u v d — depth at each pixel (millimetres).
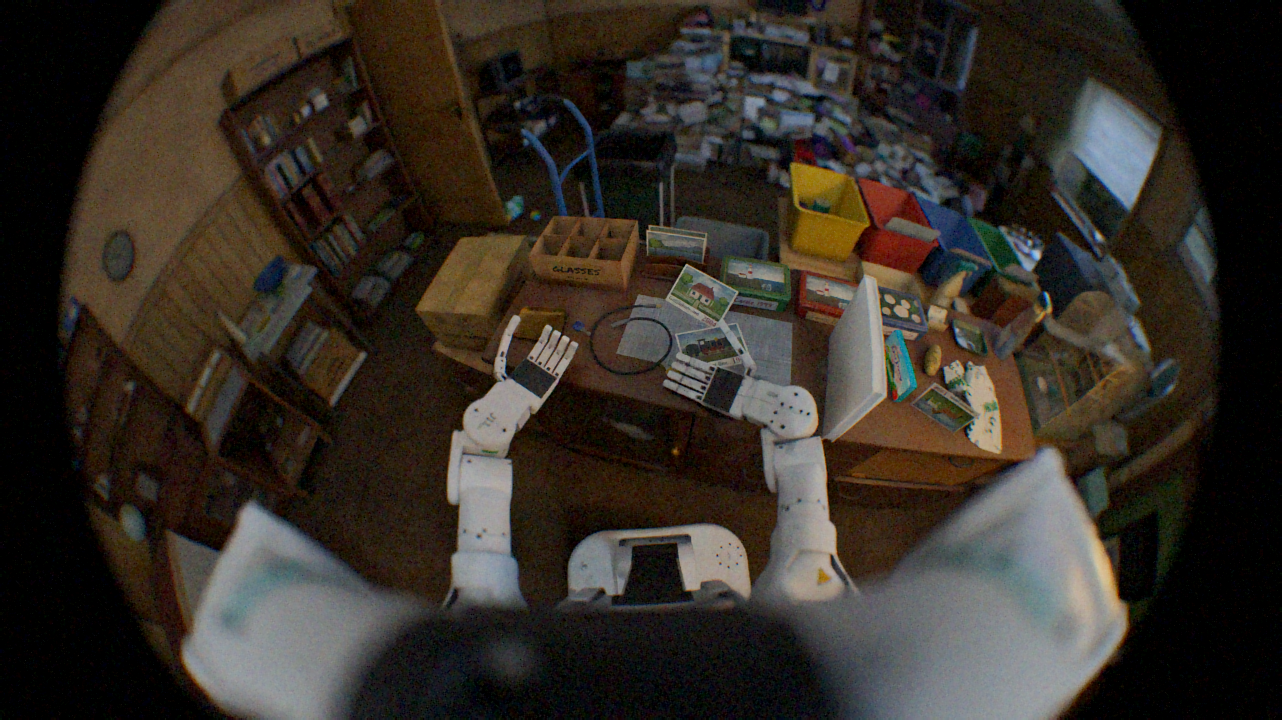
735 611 80
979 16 1256
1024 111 1596
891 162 2247
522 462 1378
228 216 851
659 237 831
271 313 1047
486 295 918
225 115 531
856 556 1019
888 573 942
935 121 2351
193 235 637
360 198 1791
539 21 2899
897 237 1016
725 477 1048
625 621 83
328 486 1258
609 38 3164
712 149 2721
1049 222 1619
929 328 727
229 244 904
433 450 1412
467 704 55
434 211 2474
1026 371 687
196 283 718
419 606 83
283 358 1411
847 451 659
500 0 2227
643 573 565
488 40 2368
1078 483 572
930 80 2115
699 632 67
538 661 54
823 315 739
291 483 1060
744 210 2337
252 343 941
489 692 69
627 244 809
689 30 2514
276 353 1353
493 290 928
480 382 1134
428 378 1656
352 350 1727
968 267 845
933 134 2476
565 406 1139
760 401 523
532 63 3136
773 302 769
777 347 732
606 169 1311
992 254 1120
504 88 2422
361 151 1661
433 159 2010
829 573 315
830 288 760
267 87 737
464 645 55
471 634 61
